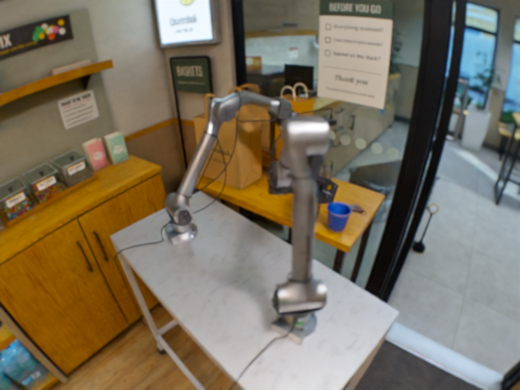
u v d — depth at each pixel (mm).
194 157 898
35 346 1200
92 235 1244
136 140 1704
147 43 1481
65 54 1156
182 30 1353
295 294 617
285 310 631
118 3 1238
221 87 1456
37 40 1017
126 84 1503
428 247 2079
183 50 1480
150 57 1538
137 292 1232
